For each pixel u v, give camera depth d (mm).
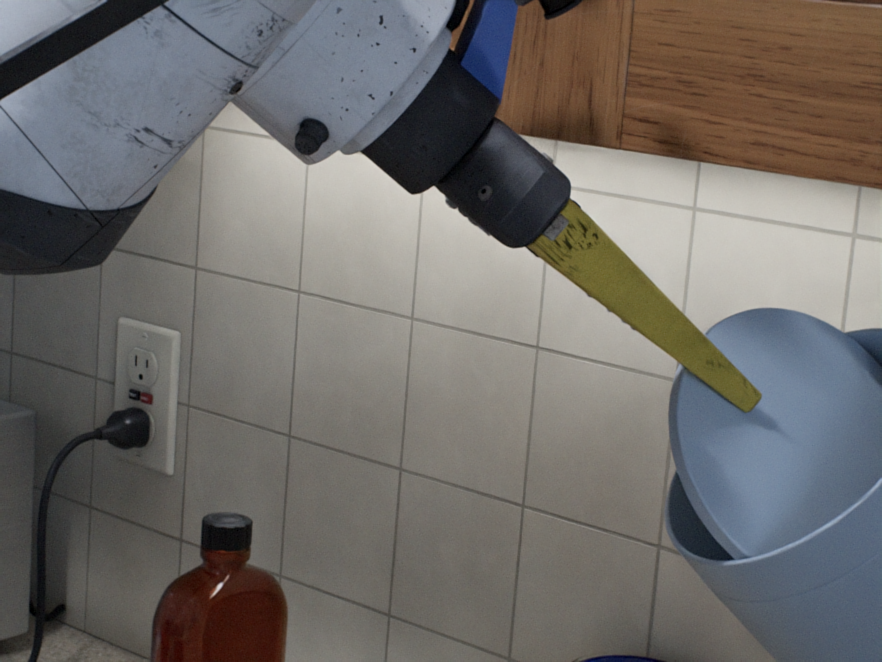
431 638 1331
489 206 698
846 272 1101
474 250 1273
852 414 805
